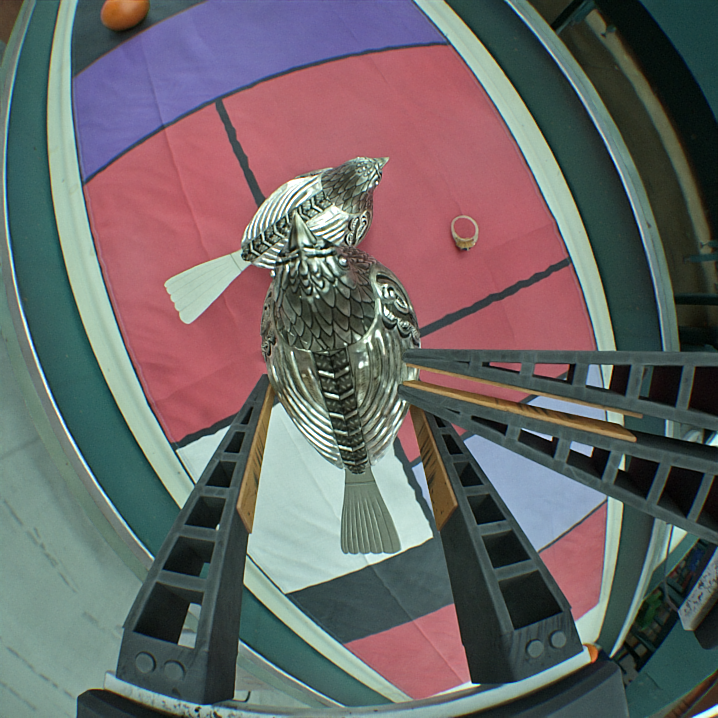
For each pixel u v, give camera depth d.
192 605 0.166
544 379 0.062
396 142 0.196
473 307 0.221
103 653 0.461
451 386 0.228
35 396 0.134
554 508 0.265
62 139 0.153
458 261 0.214
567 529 0.275
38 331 0.137
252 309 0.203
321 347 0.088
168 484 0.214
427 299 0.216
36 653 0.244
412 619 0.267
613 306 0.234
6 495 0.473
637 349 0.220
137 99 0.160
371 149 0.195
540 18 0.130
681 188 1.299
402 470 0.233
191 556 0.062
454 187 0.206
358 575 0.246
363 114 0.189
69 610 0.466
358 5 0.166
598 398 0.054
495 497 0.076
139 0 0.104
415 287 0.213
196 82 0.166
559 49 0.137
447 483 0.082
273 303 0.090
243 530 0.073
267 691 0.971
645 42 0.293
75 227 0.173
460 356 0.075
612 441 0.051
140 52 0.148
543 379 0.062
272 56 0.171
